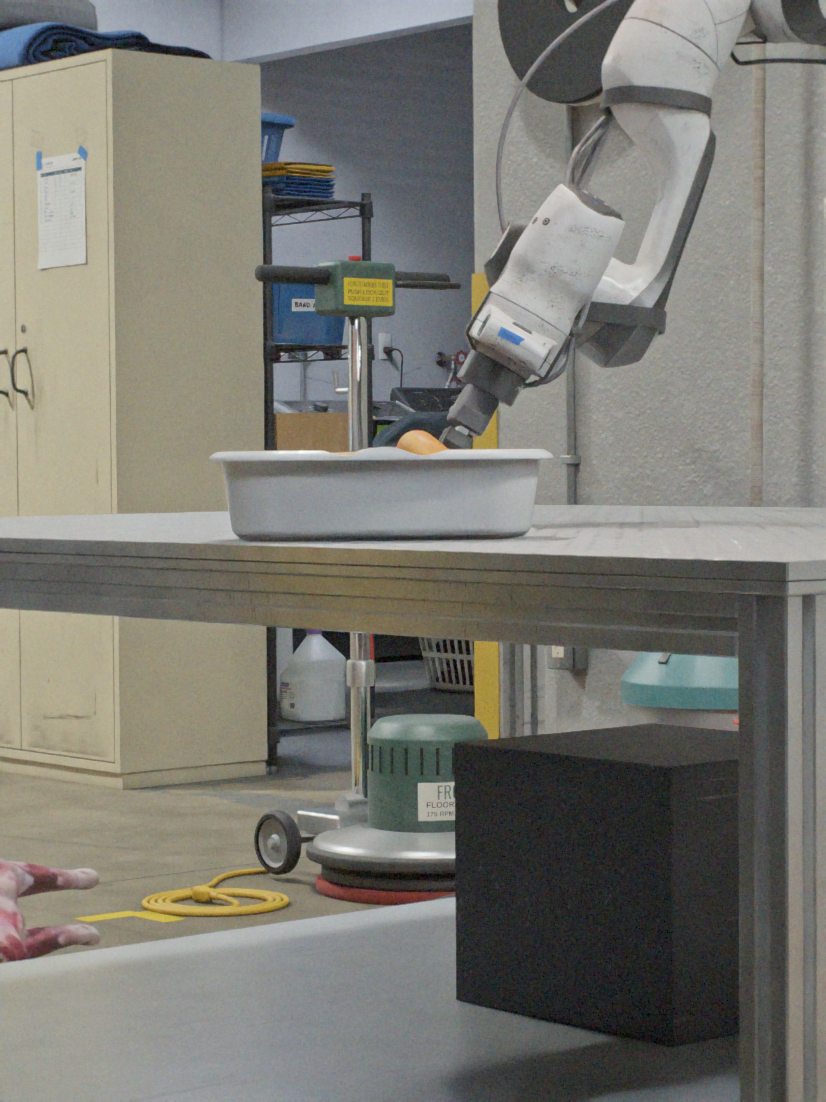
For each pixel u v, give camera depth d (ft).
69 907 16.547
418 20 34.494
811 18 8.919
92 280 22.512
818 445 16.485
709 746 9.507
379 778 16.921
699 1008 9.007
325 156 38.826
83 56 22.511
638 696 15.730
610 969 9.135
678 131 8.893
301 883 17.408
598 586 5.876
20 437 23.413
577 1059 8.765
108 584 7.346
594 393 17.929
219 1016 9.489
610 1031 9.144
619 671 17.832
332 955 10.638
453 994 9.844
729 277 16.992
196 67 22.750
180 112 22.656
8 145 23.414
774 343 16.727
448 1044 9.005
